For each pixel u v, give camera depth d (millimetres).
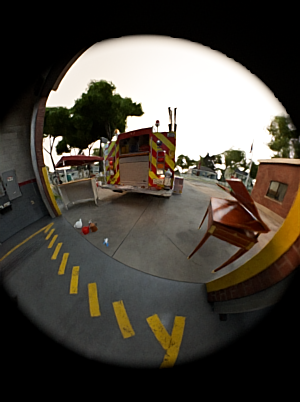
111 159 2059
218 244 824
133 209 1968
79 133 6252
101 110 5472
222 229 386
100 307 230
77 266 525
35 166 584
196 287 399
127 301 335
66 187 1660
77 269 492
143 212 1846
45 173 862
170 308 269
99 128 9889
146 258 795
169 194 1628
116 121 9207
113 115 6459
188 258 709
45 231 774
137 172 2047
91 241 930
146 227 1351
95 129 9953
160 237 1127
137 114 8498
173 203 2370
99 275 520
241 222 293
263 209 1384
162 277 566
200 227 1272
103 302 281
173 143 1399
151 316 217
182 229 1272
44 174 843
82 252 722
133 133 1566
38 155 559
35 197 877
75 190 1864
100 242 949
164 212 1853
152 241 1055
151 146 1537
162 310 262
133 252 869
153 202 2414
